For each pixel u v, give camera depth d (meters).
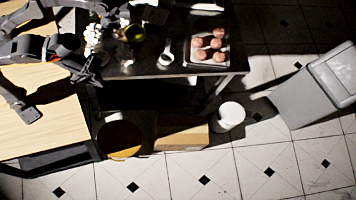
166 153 2.182
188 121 2.002
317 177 2.270
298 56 2.665
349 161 2.359
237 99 2.421
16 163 1.997
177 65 1.468
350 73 1.744
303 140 2.370
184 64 1.476
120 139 1.933
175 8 1.593
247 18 2.738
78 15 1.496
